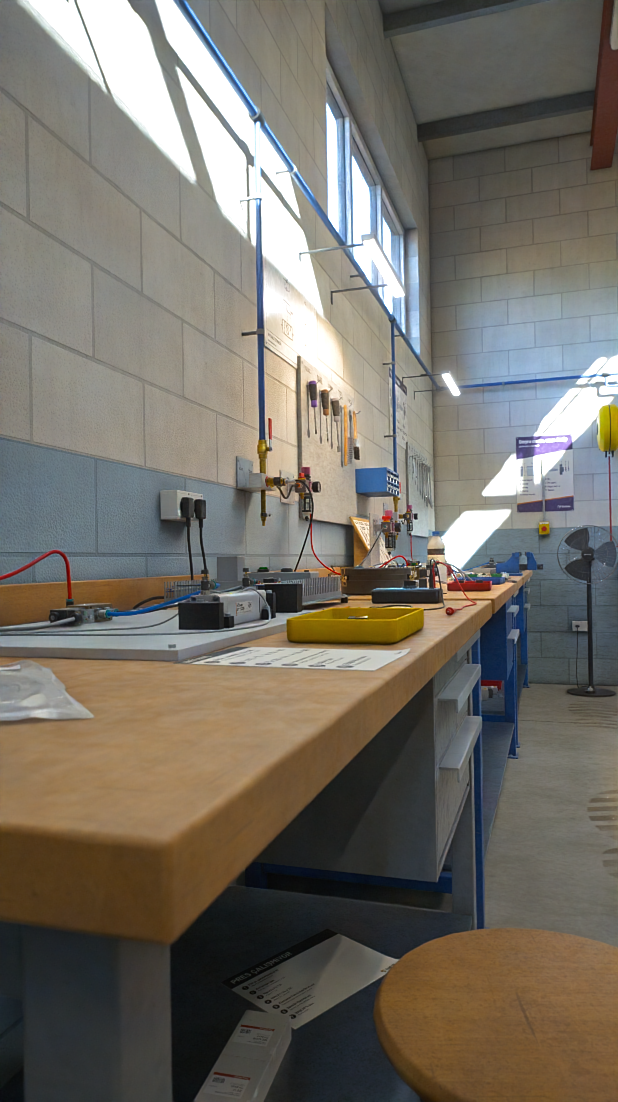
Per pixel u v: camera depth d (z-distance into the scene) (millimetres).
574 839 2633
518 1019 694
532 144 5898
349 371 3573
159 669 728
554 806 2984
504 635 3234
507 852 2528
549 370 5856
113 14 1655
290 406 2743
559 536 5832
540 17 4542
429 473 5616
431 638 967
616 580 5707
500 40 4738
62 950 333
